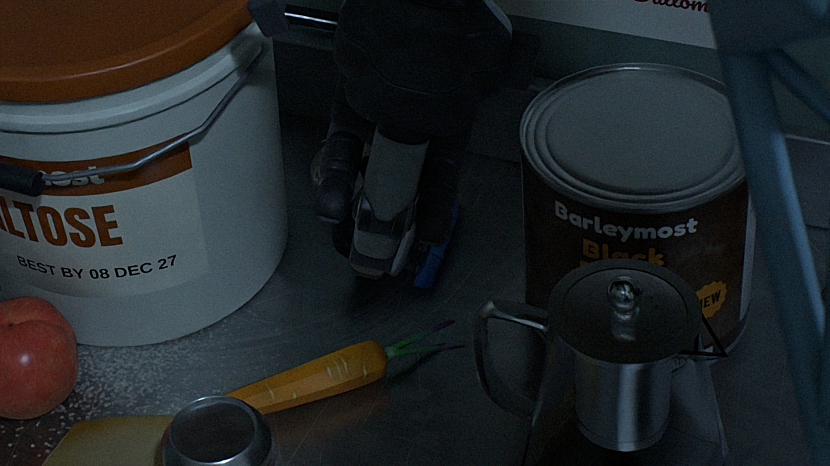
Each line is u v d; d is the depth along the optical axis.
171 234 1.068
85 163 1.019
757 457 0.965
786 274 0.370
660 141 1.001
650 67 1.064
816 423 0.368
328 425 1.041
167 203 1.051
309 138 1.299
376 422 1.036
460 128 0.866
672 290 0.887
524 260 1.080
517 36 0.882
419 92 0.848
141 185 1.035
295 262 1.177
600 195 0.967
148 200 1.044
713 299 0.998
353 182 0.931
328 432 1.036
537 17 1.182
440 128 0.860
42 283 1.108
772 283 0.374
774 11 0.331
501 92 1.198
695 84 1.044
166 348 1.123
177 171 1.040
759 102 0.373
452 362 1.070
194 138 1.033
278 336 1.116
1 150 1.033
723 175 0.965
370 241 0.916
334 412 1.049
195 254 1.087
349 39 0.881
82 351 1.134
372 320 1.115
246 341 1.117
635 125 1.018
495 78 0.877
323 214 0.910
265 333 1.121
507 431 1.013
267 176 1.119
